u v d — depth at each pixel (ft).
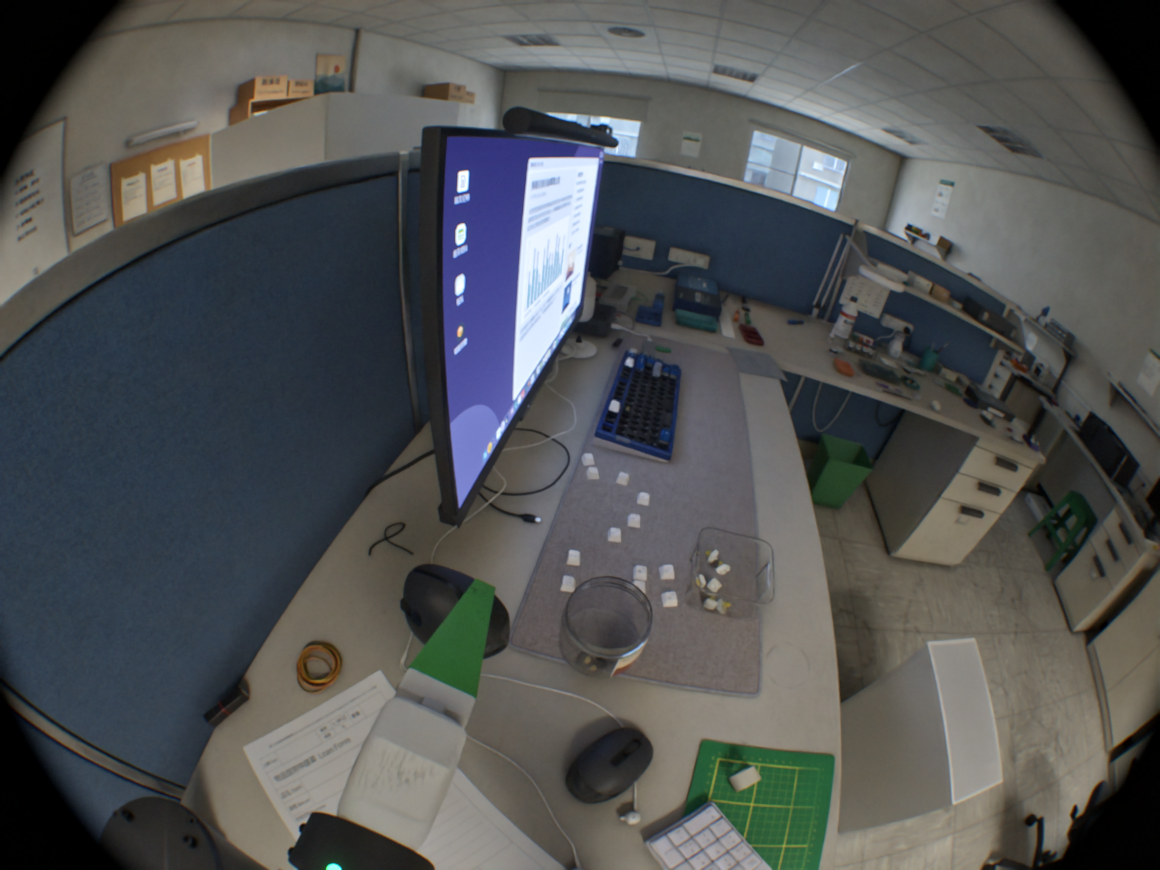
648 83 16.963
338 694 1.142
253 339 1.098
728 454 2.506
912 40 3.813
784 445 2.675
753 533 2.021
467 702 0.473
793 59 8.296
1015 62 2.045
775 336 4.256
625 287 4.466
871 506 5.891
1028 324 7.706
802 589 1.772
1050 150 3.820
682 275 5.009
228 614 1.097
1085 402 5.245
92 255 0.400
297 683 1.123
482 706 1.240
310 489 1.579
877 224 18.194
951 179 11.222
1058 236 5.686
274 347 1.210
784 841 0.845
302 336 1.342
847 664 3.728
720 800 1.007
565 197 1.723
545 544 1.839
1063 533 5.128
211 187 6.220
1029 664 3.213
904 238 15.955
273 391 1.257
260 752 0.854
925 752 1.801
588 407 2.726
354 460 1.888
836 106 11.767
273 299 1.138
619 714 1.278
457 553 1.745
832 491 5.561
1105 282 4.045
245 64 4.961
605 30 9.489
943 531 4.456
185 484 0.897
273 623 1.368
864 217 18.238
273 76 5.566
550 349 2.230
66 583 0.397
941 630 3.987
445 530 1.831
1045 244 6.386
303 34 5.964
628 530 1.961
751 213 4.643
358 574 1.564
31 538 0.291
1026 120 3.574
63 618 0.356
